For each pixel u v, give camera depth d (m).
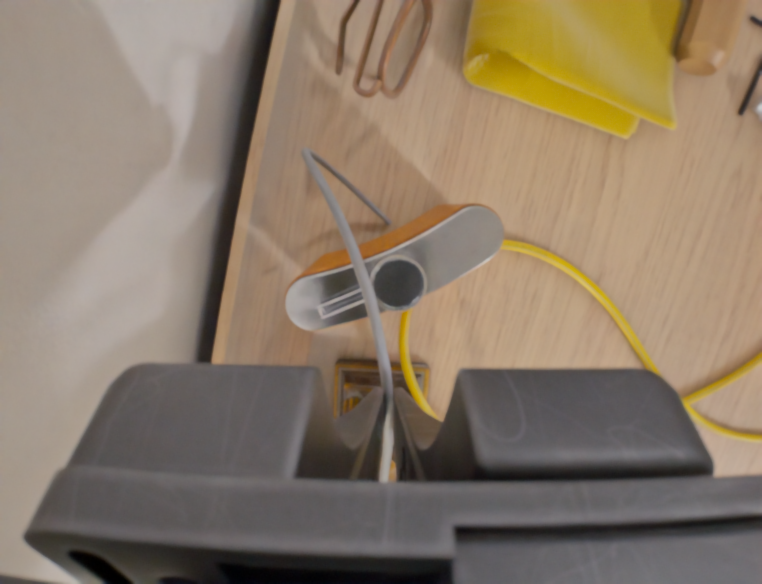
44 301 0.141
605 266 0.267
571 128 0.251
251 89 0.291
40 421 0.151
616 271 0.267
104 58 0.139
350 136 0.254
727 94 0.243
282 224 0.266
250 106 0.298
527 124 0.251
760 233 0.260
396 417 0.124
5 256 0.119
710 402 0.284
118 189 0.169
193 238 0.259
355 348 0.281
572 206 0.260
